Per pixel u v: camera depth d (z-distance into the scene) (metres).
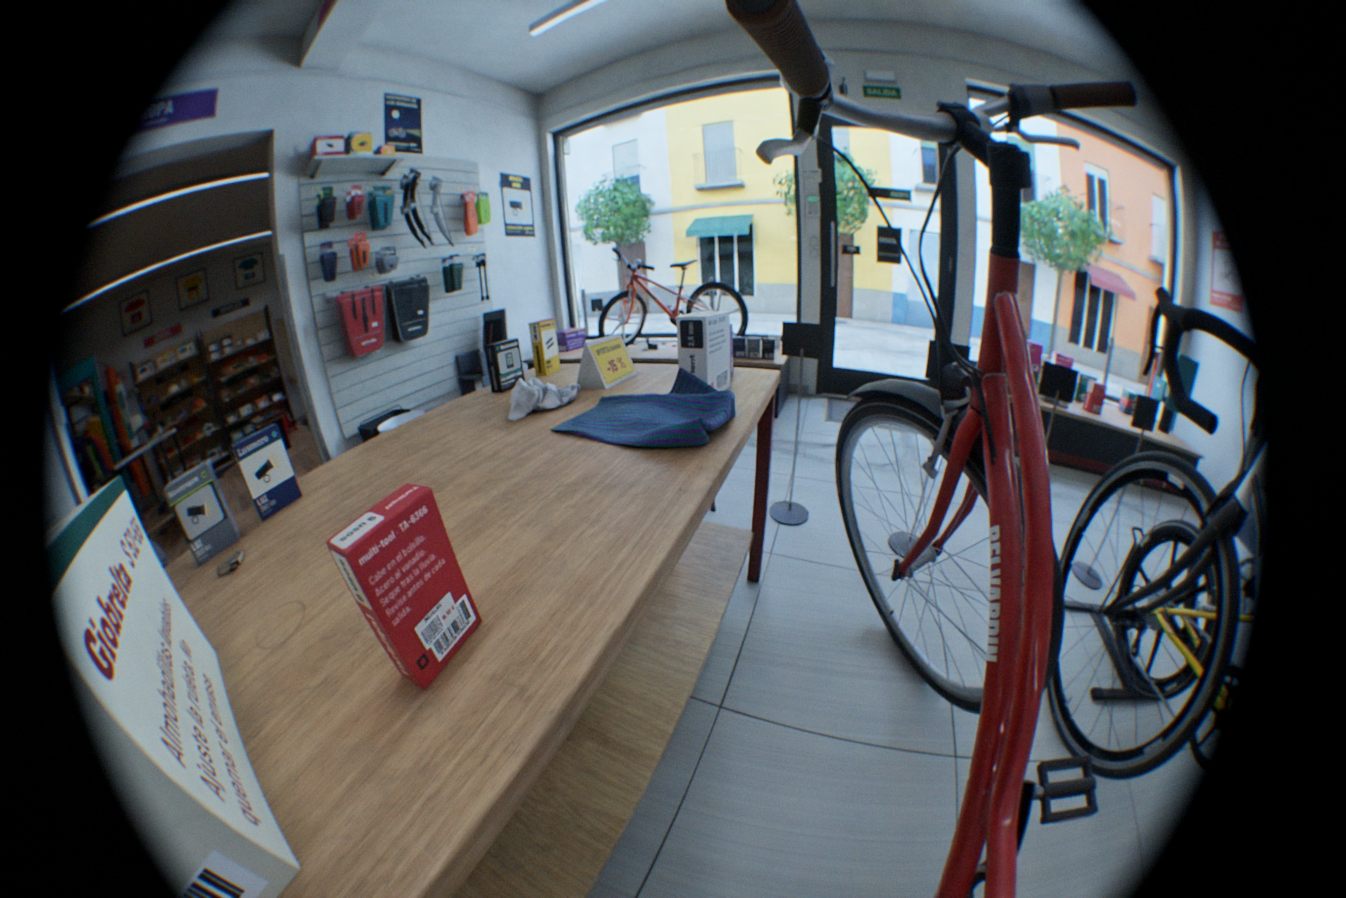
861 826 0.493
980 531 1.195
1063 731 0.441
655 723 0.601
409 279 2.077
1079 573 0.839
